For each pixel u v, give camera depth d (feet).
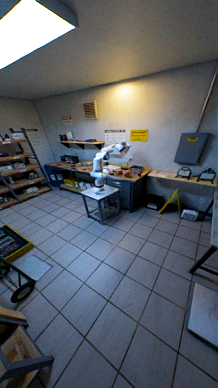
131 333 3.323
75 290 4.236
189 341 3.175
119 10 2.271
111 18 2.434
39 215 7.964
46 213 8.134
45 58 3.750
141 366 2.863
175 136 5.933
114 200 7.955
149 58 3.920
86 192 6.382
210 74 4.337
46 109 8.955
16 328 3.129
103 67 4.423
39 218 7.697
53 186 11.900
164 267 4.844
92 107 7.128
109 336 3.286
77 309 3.792
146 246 5.710
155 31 2.803
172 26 2.676
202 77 4.466
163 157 6.781
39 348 3.137
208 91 4.587
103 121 7.312
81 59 3.863
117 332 3.346
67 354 3.043
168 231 6.480
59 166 8.865
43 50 3.365
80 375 2.780
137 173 7.124
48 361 2.772
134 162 7.859
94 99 6.835
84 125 8.129
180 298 3.966
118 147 6.169
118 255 5.348
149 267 4.860
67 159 9.337
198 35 2.969
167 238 6.081
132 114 6.316
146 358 2.960
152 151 6.892
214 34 2.952
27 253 5.549
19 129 9.035
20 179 9.889
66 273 4.741
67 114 8.297
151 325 3.447
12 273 4.793
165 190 7.908
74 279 4.545
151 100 5.593
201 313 3.473
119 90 5.992
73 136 9.155
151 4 2.177
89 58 3.820
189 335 3.265
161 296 4.030
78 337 3.285
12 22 2.259
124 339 3.233
